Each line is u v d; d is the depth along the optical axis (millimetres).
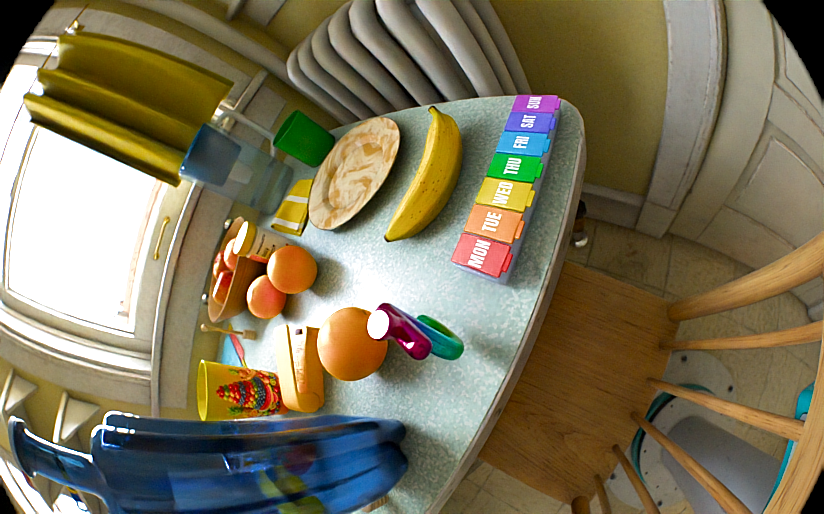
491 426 196
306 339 289
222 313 394
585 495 281
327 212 347
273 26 394
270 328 403
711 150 225
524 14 247
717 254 442
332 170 383
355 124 407
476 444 179
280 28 403
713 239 418
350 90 413
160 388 493
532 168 170
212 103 365
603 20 174
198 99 343
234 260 425
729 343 114
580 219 646
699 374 406
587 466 301
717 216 343
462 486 808
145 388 451
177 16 192
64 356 225
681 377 448
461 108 263
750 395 239
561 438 346
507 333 181
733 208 277
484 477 774
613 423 300
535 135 173
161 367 493
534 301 174
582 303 387
